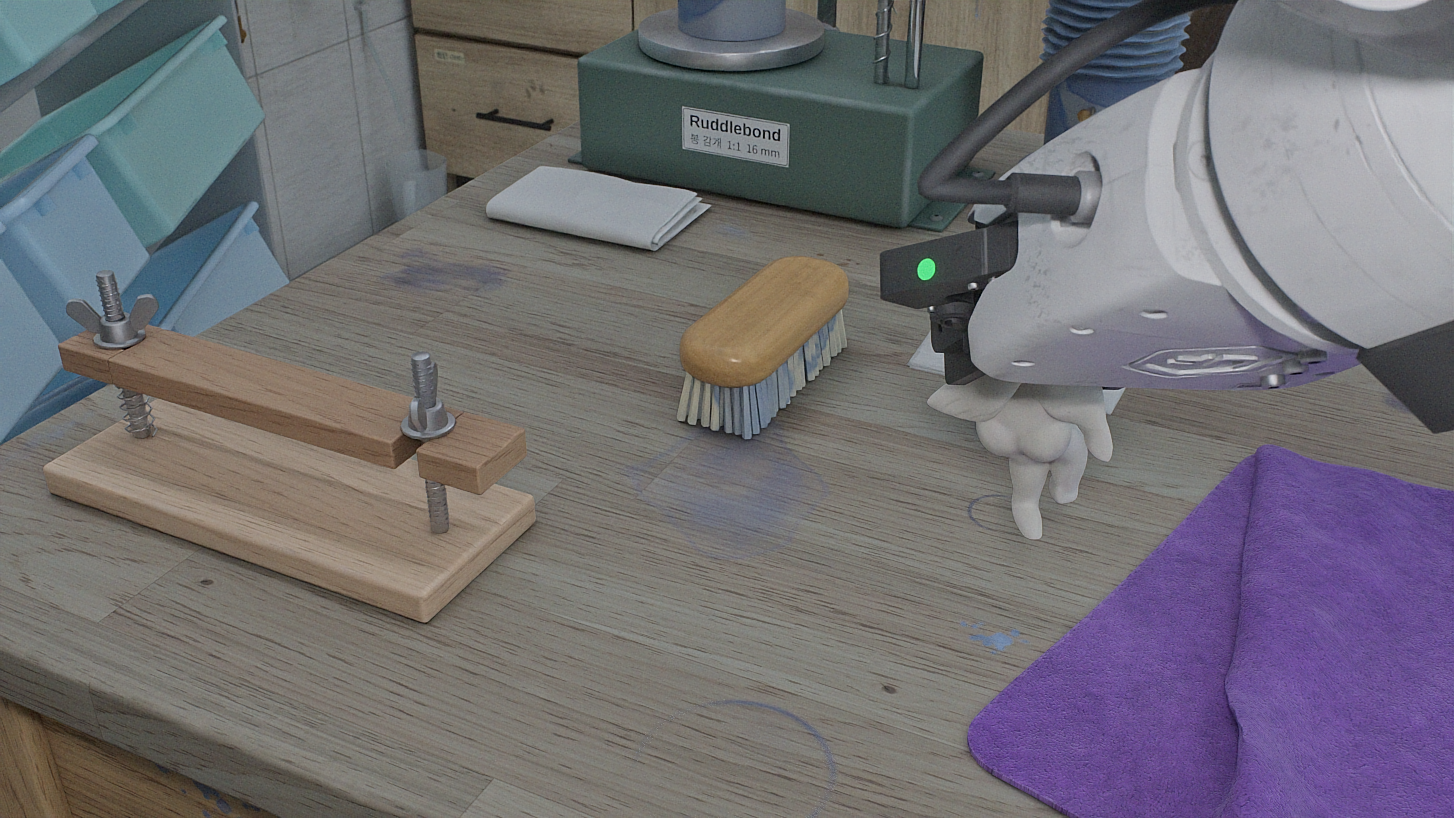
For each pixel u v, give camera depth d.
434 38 2.842
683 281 0.886
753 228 0.958
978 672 0.573
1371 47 0.219
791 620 0.601
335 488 0.656
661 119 0.992
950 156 0.297
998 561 0.638
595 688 0.564
